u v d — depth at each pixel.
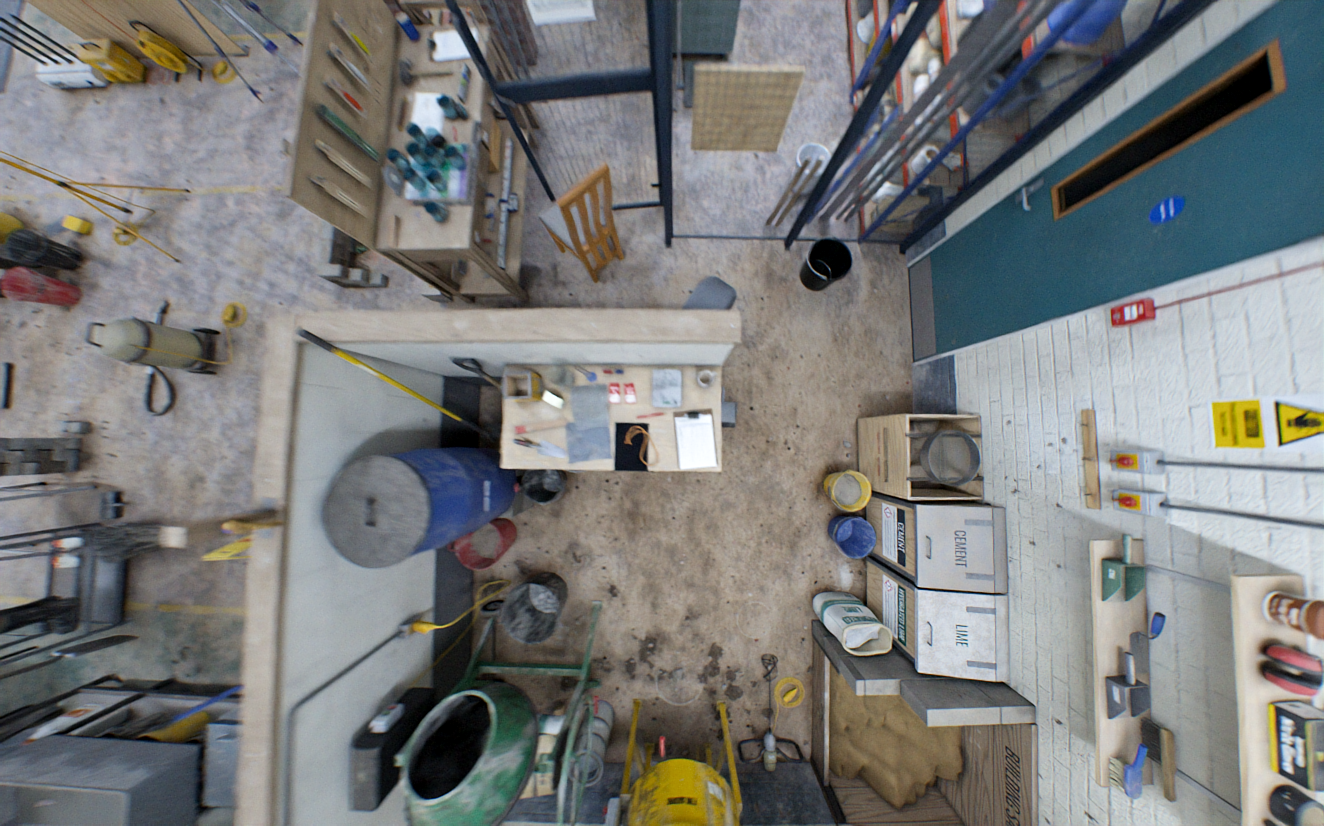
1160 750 1.167
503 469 2.106
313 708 1.378
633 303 2.730
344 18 1.628
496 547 2.475
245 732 1.204
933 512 1.944
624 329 1.309
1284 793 0.857
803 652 2.548
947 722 1.662
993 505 1.957
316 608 1.404
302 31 2.909
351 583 1.569
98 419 2.666
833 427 2.664
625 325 1.310
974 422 2.080
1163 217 1.230
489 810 1.387
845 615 2.221
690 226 2.775
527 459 1.792
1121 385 1.364
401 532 1.400
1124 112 1.337
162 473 2.635
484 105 2.006
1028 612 1.730
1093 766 1.411
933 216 2.391
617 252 2.631
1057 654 1.581
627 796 1.727
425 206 1.799
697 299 2.029
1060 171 1.589
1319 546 0.898
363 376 1.636
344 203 1.645
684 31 2.630
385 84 1.890
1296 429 0.939
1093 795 1.404
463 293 2.542
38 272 2.755
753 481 2.636
